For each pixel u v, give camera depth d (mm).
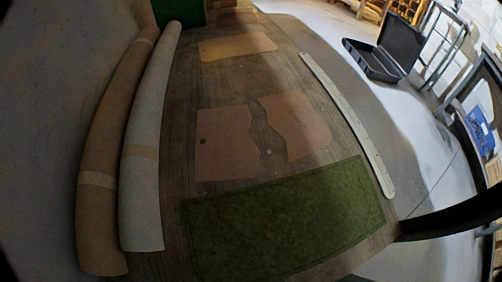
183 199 270
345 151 335
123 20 435
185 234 236
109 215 178
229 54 512
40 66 94
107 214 175
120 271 137
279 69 477
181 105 388
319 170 306
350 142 348
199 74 455
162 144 327
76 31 188
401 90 924
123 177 204
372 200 269
